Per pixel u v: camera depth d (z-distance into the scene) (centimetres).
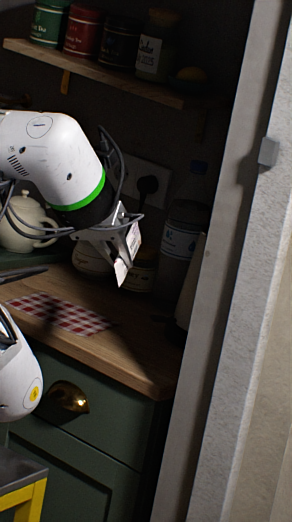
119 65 306.0
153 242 317.6
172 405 269.2
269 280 236.5
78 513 281.5
